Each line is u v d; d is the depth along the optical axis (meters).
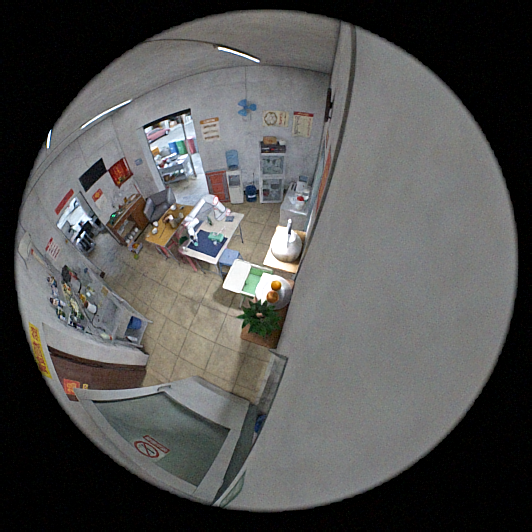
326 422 0.066
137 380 1.467
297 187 2.684
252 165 3.263
